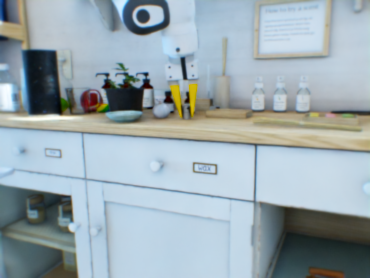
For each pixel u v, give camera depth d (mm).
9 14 1575
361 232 1127
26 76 1045
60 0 1448
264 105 1186
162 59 1309
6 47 1621
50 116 1068
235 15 1170
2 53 1638
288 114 1046
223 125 843
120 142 918
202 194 857
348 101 1079
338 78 1079
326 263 1003
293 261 1016
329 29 1064
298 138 717
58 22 1473
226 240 852
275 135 735
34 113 1059
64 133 991
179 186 869
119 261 1006
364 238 1127
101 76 1435
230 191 816
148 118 1001
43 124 998
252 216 805
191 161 843
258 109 1106
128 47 1359
